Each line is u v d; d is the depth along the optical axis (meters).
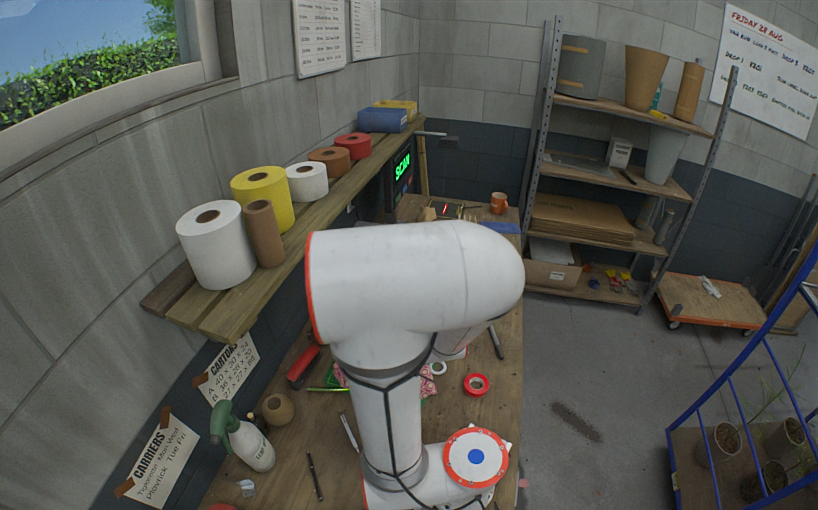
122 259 0.399
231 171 0.629
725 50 1.320
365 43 1.124
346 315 0.280
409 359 0.322
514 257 0.327
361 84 1.197
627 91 1.525
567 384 1.734
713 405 1.457
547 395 1.684
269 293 0.482
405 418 0.377
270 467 0.656
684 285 2.129
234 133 0.613
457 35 1.826
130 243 0.412
